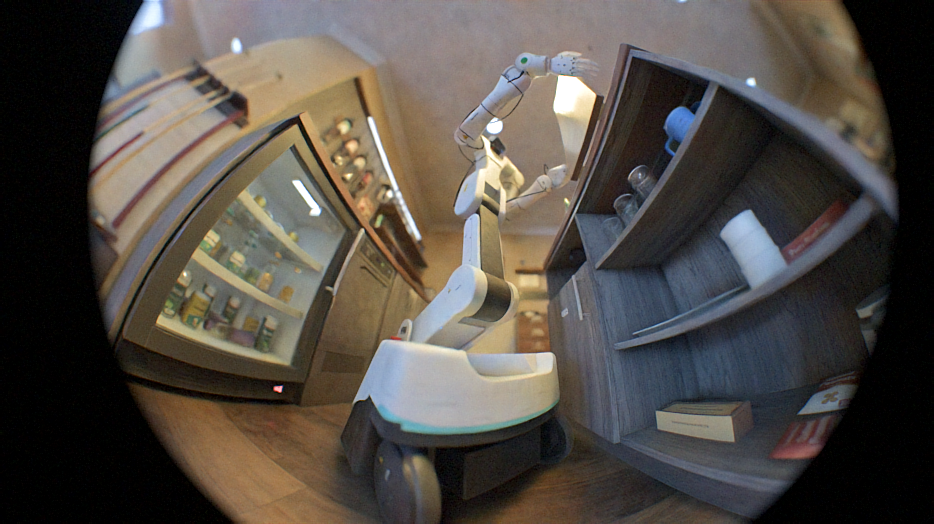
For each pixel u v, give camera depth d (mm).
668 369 329
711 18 730
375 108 1621
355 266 800
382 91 1666
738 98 148
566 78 966
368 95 1465
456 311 479
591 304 533
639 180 641
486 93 1806
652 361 359
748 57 789
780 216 158
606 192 699
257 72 517
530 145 2251
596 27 1209
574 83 758
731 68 1004
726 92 151
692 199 331
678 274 484
